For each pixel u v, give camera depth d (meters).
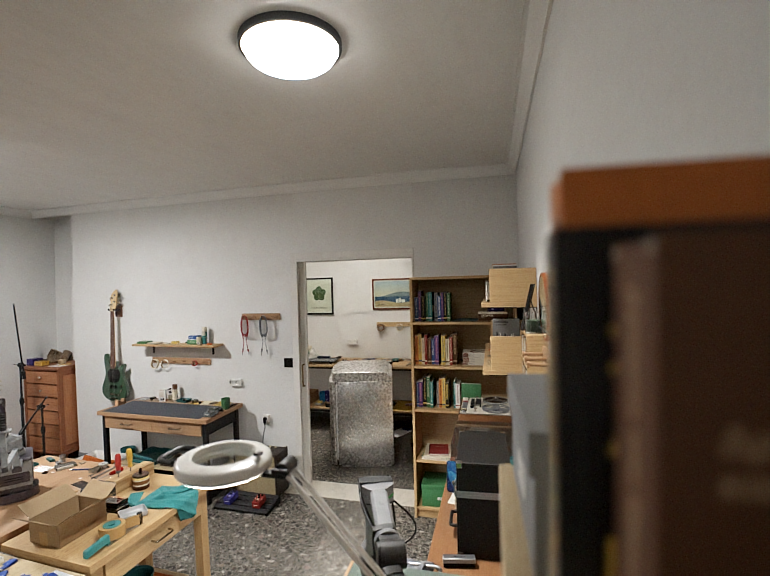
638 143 0.616
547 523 0.269
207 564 2.332
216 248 4.139
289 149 2.934
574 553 0.132
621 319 0.116
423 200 3.626
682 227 0.124
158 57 1.702
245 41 1.542
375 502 0.987
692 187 0.148
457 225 3.556
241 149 2.899
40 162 2.984
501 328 3.004
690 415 0.089
